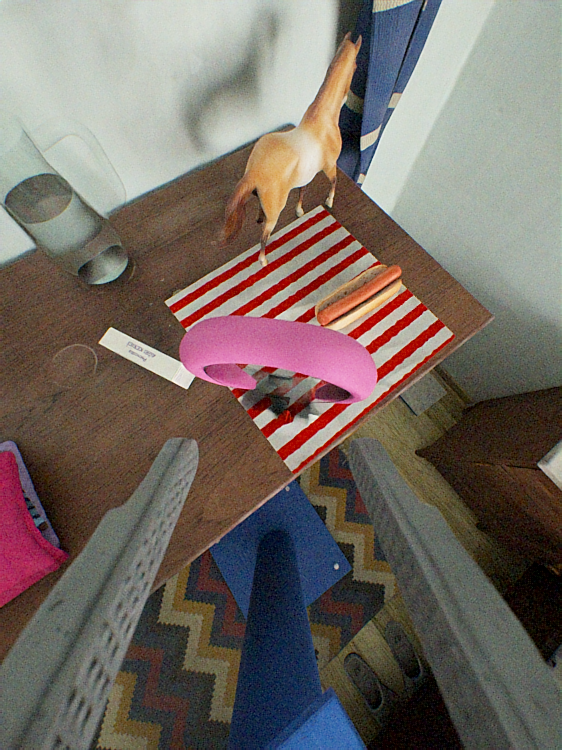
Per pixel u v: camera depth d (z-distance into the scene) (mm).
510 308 782
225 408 297
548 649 646
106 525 64
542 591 750
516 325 796
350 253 358
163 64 290
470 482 860
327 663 910
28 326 320
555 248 618
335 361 130
